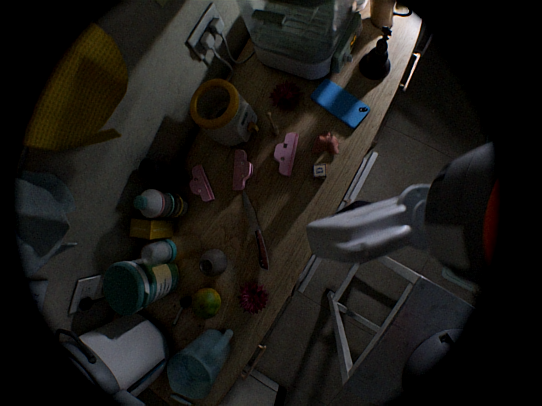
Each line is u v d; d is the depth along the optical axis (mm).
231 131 517
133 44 360
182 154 654
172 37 423
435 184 145
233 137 544
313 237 214
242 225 587
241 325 568
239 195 595
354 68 537
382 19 487
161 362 535
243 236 584
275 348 1358
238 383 1212
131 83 401
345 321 1263
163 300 635
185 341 607
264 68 603
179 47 452
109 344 469
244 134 543
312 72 520
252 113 534
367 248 151
